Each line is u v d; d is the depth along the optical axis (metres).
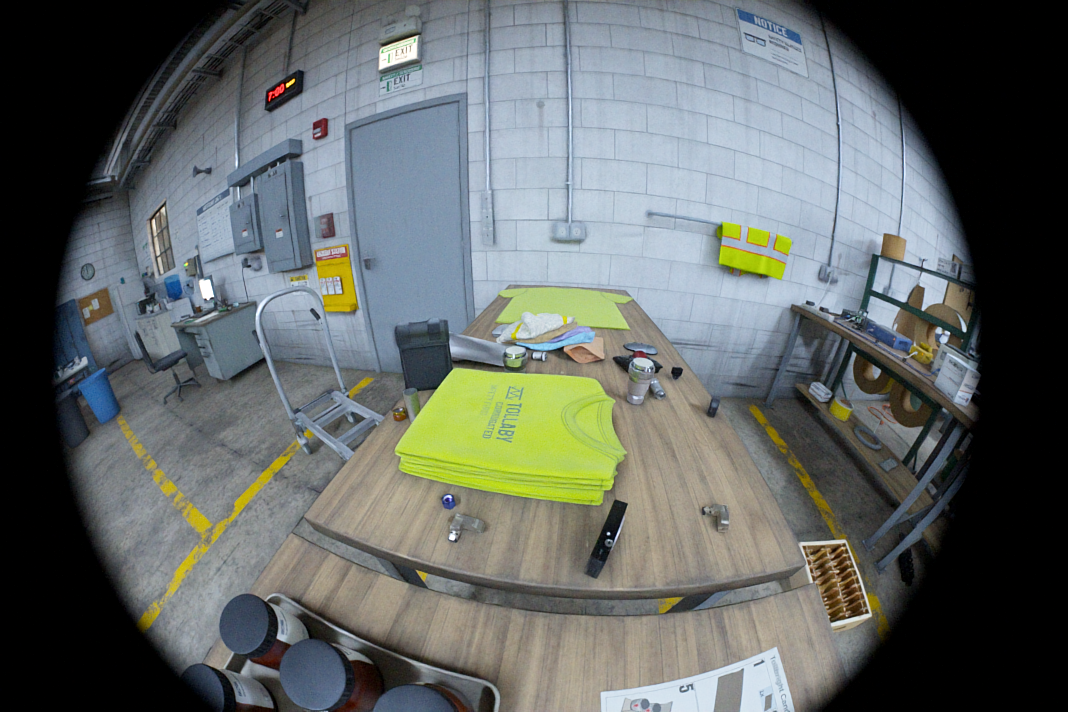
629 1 0.823
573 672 0.175
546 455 0.397
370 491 0.388
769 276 1.405
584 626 0.221
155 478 0.913
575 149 1.415
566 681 0.166
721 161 1.250
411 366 0.622
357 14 0.978
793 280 1.448
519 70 1.210
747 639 0.159
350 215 1.790
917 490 0.392
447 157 1.546
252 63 1.102
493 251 1.790
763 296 1.560
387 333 2.218
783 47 0.666
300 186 1.679
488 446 0.413
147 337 2.546
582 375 0.725
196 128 1.401
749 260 1.410
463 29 1.079
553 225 1.655
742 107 1.031
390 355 2.312
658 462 0.441
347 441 1.242
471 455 0.390
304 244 1.882
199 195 1.823
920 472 0.589
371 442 0.492
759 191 1.264
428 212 1.733
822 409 1.342
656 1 0.778
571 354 0.801
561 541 0.325
